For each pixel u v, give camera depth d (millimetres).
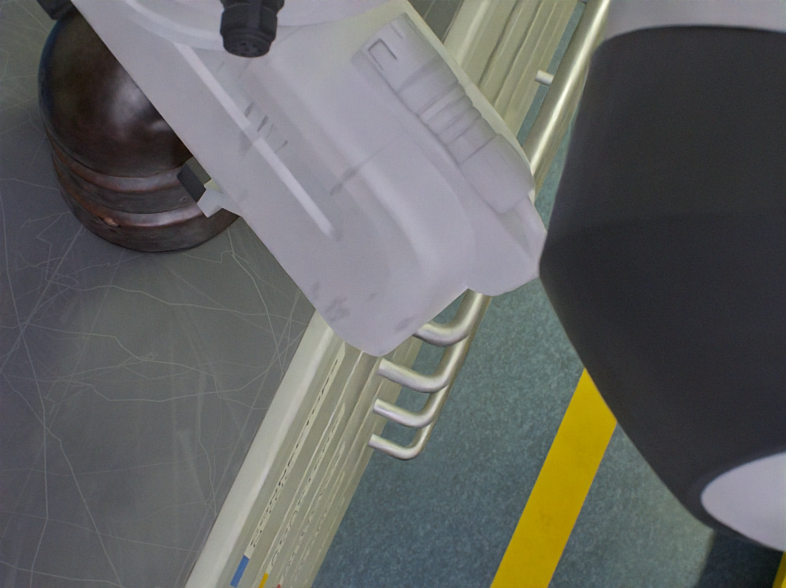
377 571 1361
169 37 295
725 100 146
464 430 1397
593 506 1386
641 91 159
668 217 146
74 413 434
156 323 442
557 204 174
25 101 458
